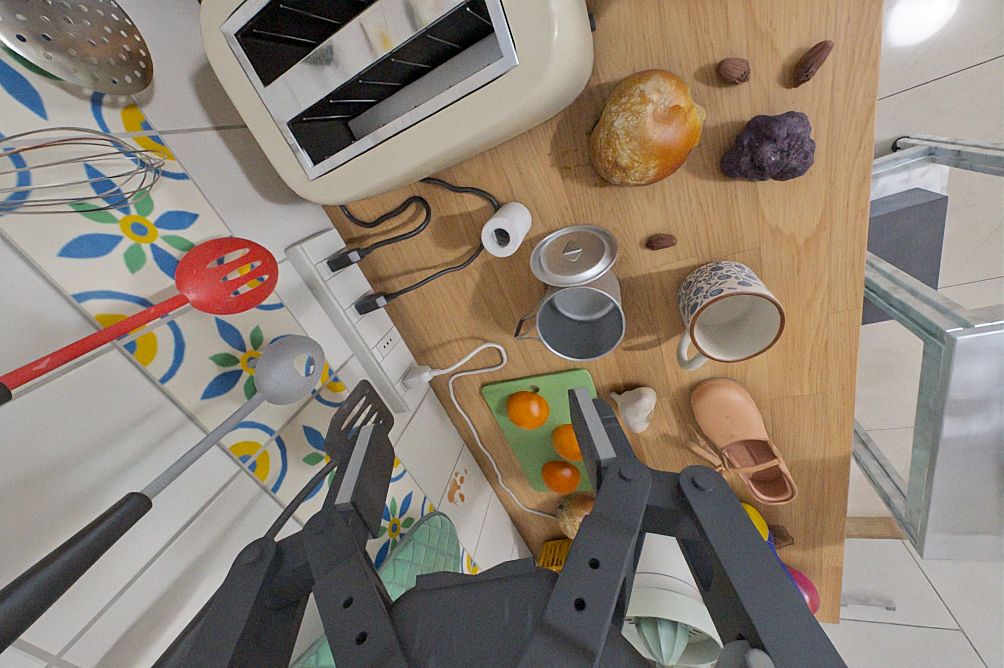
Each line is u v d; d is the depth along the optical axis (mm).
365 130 324
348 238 531
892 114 919
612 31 336
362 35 224
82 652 243
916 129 923
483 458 738
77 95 297
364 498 121
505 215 387
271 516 367
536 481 722
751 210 385
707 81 338
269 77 262
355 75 237
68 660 237
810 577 684
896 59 867
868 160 340
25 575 194
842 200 361
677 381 523
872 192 896
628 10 325
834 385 467
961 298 1097
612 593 76
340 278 475
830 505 577
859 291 401
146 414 297
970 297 1090
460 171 439
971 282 1069
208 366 342
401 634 81
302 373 429
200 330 343
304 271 449
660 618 565
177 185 350
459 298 540
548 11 197
